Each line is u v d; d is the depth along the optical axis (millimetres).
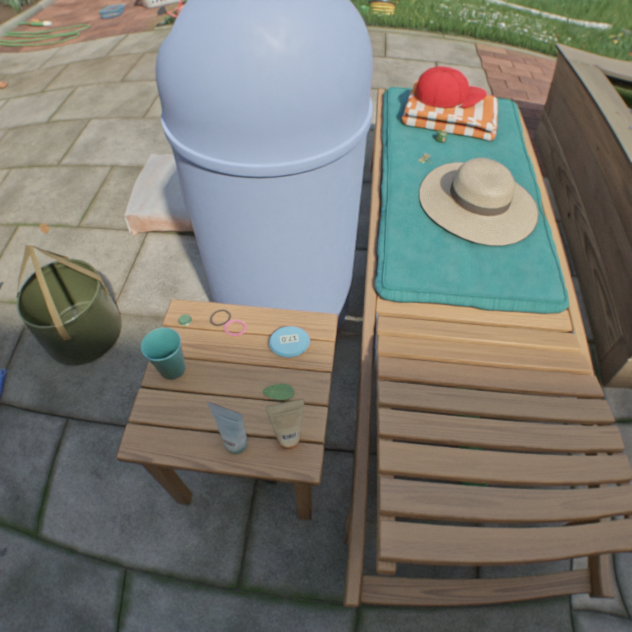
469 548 745
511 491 839
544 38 3057
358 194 1184
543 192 1606
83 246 1820
